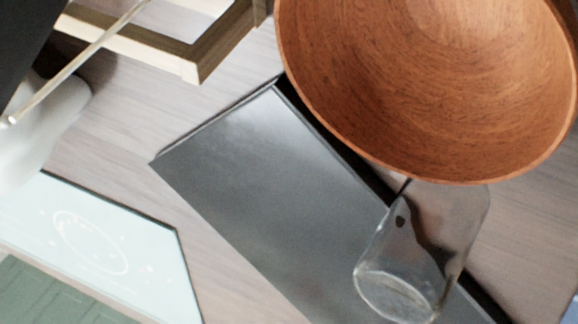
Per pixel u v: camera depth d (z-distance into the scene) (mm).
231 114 416
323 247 468
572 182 335
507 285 415
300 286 523
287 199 450
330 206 431
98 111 514
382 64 315
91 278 768
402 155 310
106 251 690
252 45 381
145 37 327
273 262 518
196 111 451
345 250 457
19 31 76
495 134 293
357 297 492
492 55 294
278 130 404
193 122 461
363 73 316
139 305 751
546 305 409
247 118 411
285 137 405
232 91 418
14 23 74
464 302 430
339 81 313
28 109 270
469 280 426
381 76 316
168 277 657
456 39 301
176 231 588
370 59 314
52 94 472
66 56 483
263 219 482
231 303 634
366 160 400
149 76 450
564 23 220
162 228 587
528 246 382
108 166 567
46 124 464
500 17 283
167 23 404
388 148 312
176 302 691
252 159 438
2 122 412
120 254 678
